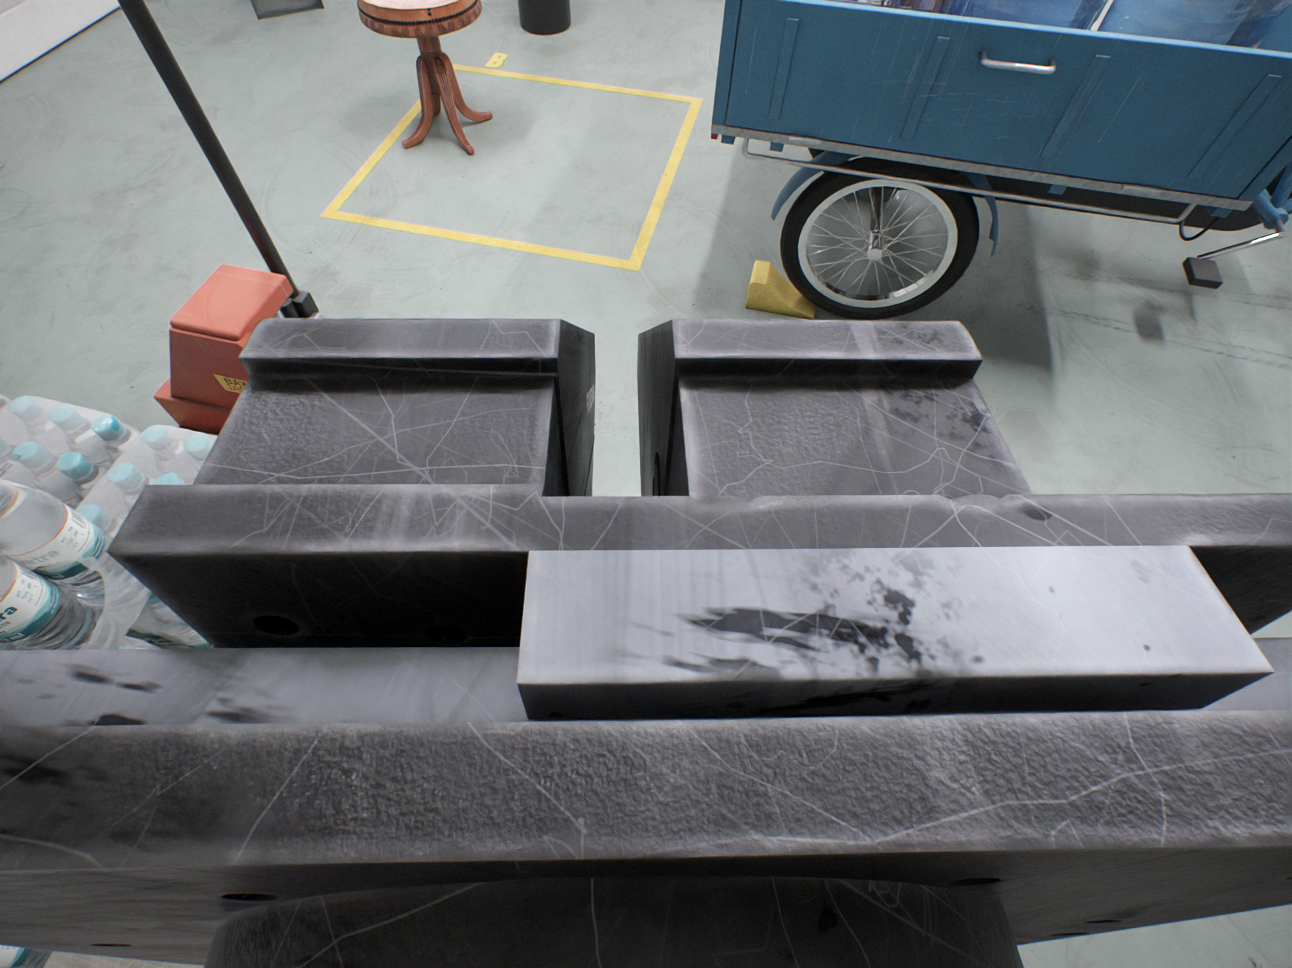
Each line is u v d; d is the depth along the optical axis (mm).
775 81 1322
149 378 1732
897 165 1499
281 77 2626
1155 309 1944
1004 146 1321
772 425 50
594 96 2579
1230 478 1608
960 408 52
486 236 2082
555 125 2456
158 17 2895
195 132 1123
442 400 51
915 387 53
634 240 2082
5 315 1853
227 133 2393
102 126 2402
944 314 1917
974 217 1559
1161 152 1264
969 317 1912
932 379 54
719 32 2908
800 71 1300
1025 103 1251
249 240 2056
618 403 1709
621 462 1606
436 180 2249
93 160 2282
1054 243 2112
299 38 2813
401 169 2283
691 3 3070
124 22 2861
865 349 53
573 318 1881
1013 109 1264
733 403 51
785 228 1707
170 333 1245
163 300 1899
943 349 53
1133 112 1222
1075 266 2049
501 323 54
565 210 2164
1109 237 2133
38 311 1864
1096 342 1864
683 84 2644
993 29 1169
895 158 1393
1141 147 1265
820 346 53
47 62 2654
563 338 58
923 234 2126
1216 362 1826
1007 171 1359
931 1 1349
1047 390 1759
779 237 2103
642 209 2173
